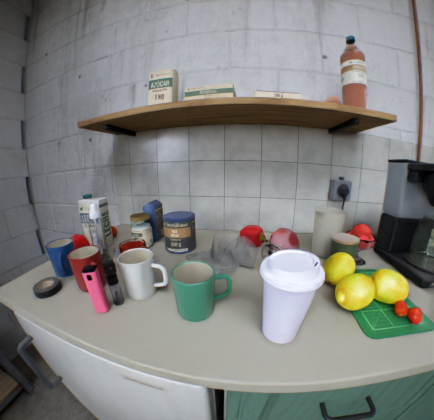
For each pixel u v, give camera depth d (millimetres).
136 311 306
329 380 170
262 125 655
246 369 203
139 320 284
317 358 207
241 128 668
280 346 238
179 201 775
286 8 508
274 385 178
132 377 237
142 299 341
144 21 584
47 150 819
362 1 437
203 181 740
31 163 861
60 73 687
